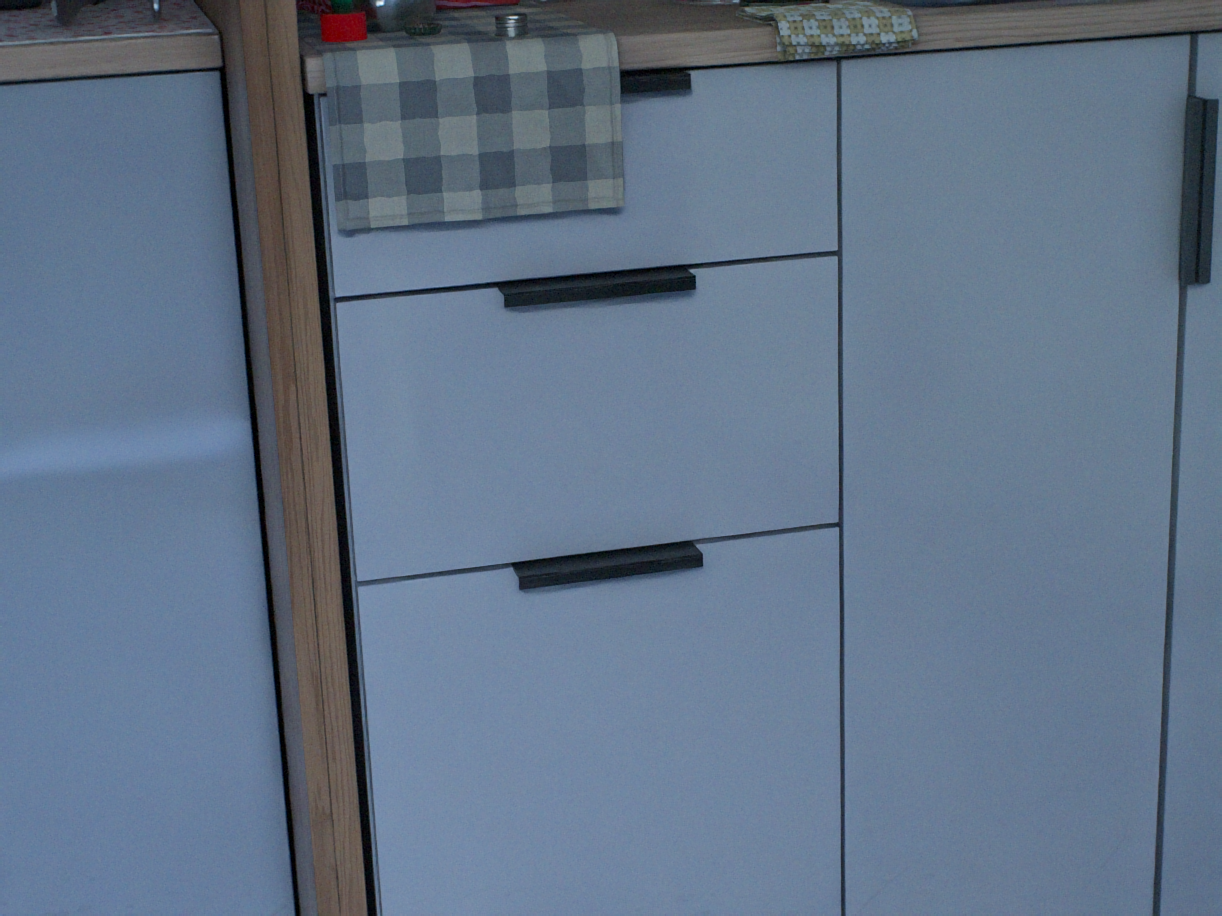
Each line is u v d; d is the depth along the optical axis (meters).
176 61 1.715
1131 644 1.888
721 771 1.820
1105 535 1.850
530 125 1.598
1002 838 1.910
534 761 1.773
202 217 1.769
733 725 1.810
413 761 1.745
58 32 1.746
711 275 1.693
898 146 1.703
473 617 1.723
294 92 1.572
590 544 1.731
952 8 1.705
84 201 1.741
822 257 1.713
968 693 1.860
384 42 1.617
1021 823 1.911
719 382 1.720
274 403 1.633
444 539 1.698
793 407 1.743
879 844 1.880
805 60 1.671
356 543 1.681
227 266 1.785
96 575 1.830
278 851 1.944
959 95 1.704
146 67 1.711
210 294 1.788
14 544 1.805
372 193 1.586
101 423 1.795
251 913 1.954
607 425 1.706
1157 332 1.808
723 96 1.655
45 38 1.708
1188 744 1.933
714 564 1.764
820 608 1.800
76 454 1.797
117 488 1.814
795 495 1.765
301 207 1.597
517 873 1.798
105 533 1.822
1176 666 1.906
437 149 1.587
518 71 1.586
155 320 1.782
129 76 1.724
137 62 1.708
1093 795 1.922
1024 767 1.895
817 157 1.688
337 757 1.727
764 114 1.667
